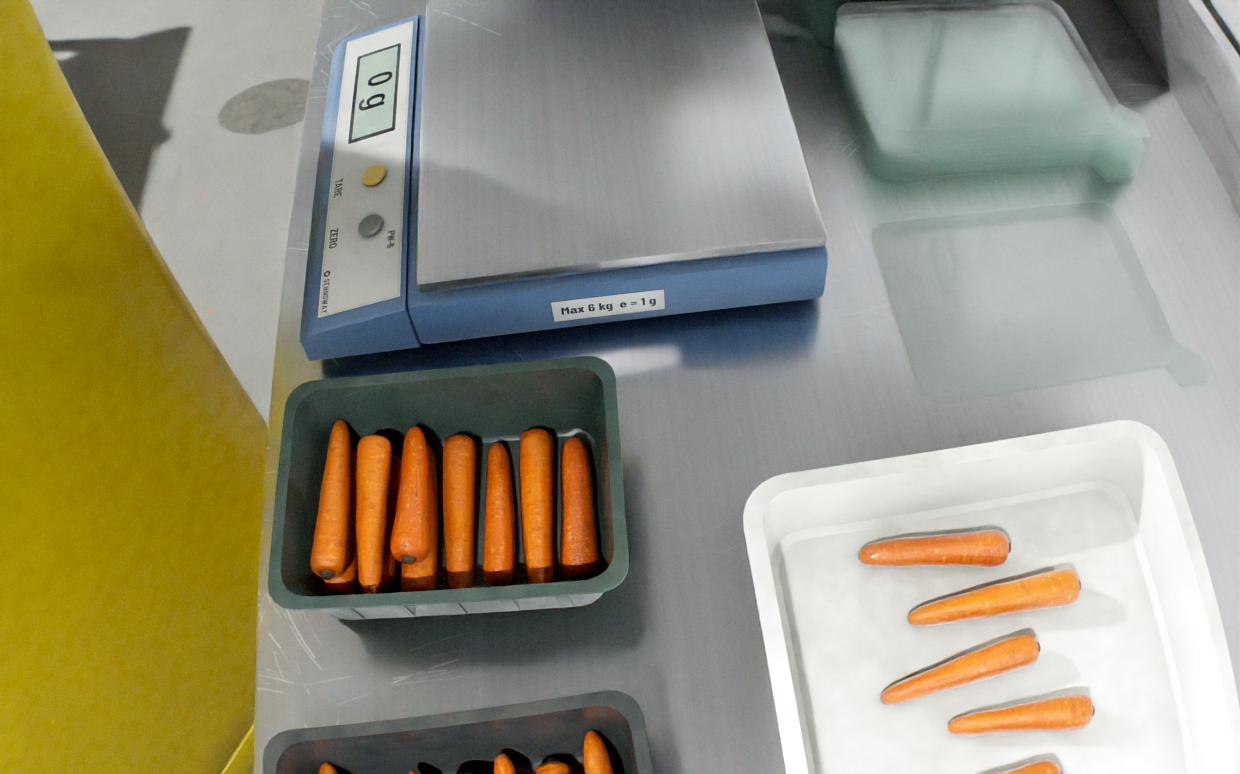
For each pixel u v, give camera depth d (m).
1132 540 0.590
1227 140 0.720
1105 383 0.655
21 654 0.917
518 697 0.575
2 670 0.893
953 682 0.543
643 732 0.503
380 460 0.614
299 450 0.614
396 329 0.677
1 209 0.739
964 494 0.602
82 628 1.000
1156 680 0.540
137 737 1.143
